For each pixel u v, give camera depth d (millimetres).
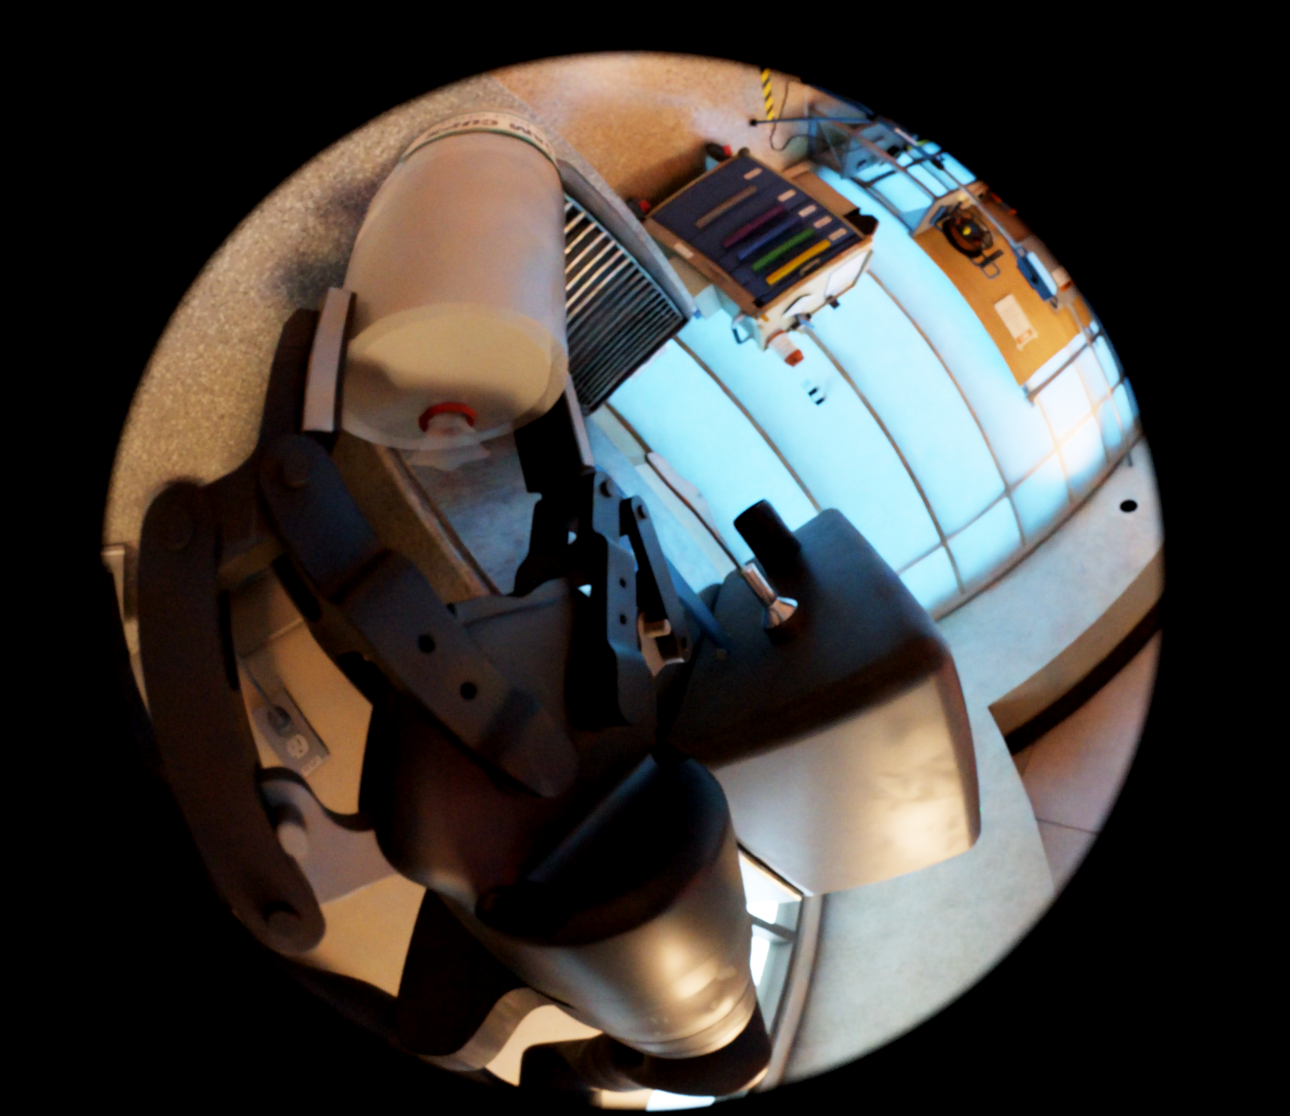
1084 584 720
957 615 1540
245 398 146
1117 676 480
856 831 199
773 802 213
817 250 774
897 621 176
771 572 420
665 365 1737
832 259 787
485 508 268
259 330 112
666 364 1733
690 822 58
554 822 55
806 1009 414
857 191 806
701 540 1811
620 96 318
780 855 240
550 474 97
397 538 246
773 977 553
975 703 1044
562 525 105
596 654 74
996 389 1024
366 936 185
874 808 184
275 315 115
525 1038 173
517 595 70
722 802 65
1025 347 747
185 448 108
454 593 241
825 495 1711
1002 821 532
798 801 205
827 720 175
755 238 852
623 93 306
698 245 939
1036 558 1152
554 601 72
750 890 289
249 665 275
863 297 1175
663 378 1773
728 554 452
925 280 949
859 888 795
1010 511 1236
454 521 237
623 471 519
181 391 74
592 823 61
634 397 1873
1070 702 691
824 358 1420
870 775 175
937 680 139
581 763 66
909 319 1115
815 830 212
